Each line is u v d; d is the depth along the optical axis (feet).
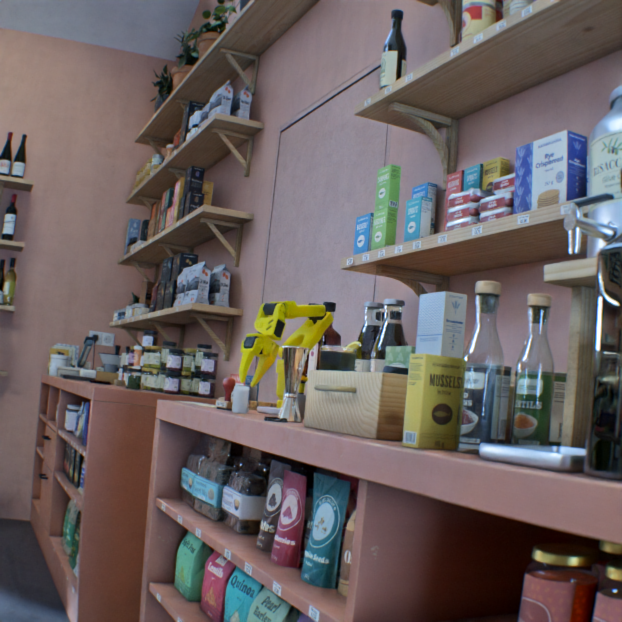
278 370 5.351
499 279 5.508
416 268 5.878
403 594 3.034
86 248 16.215
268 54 11.043
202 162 12.645
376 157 7.518
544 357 4.952
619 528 1.748
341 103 8.445
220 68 11.957
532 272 5.176
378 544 2.999
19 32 15.770
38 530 13.574
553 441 3.207
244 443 4.164
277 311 5.141
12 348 15.444
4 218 15.513
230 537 4.594
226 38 10.823
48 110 15.999
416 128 6.561
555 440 3.211
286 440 3.658
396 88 5.768
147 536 5.875
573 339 2.756
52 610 9.557
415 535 3.071
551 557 2.223
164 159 13.975
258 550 4.294
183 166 12.975
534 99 5.346
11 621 8.759
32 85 15.867
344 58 8.525
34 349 15.635
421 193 6.388
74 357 15.848
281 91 10.289
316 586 3.571
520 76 5.213
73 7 15.579
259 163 10.691
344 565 3.448
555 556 2.215
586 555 2.202
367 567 2.974
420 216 5.411
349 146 8.113
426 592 3.079
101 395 9.086
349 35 8.482
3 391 15.308
